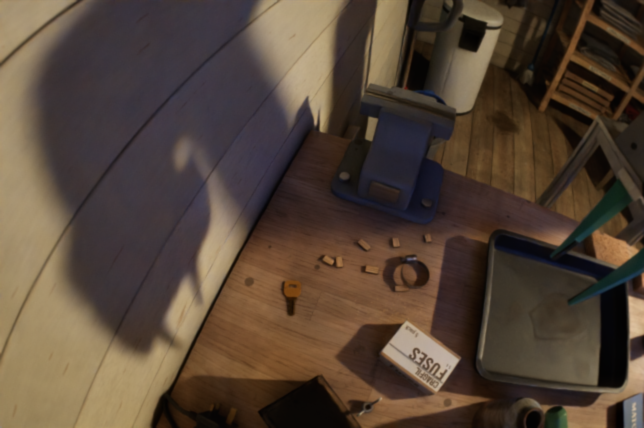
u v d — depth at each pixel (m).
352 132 0.968
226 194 0.418
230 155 0.394
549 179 1.758
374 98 0.503
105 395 0.267
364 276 0.492
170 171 0.293
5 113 0.117
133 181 0.248
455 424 0.380
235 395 0.404
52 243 0.180
